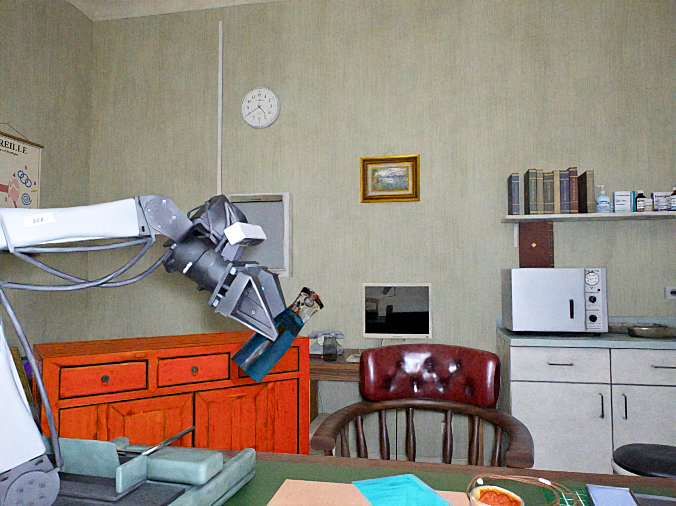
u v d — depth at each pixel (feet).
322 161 10.401
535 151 9.620
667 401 7.298
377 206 10.139
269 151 10.629
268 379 6.787
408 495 2.940
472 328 9.676
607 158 9.373
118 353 5.746
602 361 7.486
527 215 8.963
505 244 9.639
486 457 9.512
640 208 8.996
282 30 10.710
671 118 9.203
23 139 9.500
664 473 5.640
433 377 5.924
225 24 10.965
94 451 2.494
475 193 9.791
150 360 5.939
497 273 9.640
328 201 10.335
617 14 9.466
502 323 9.220
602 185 8.927
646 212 8.602
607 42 9.475
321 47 10.528
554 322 7.946
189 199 10.919
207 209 2.554
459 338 9.712
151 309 10.958
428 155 9.998
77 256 10.977
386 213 10.098
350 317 10.130
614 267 9.258
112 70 11.434
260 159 10.658
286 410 6.956
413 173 9.979
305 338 7.139
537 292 8.015
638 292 9.162
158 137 11.133
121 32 11.439
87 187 11.319
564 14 9.645
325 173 10.376
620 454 6.169
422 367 5.969
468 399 5.709
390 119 10.178
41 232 2.074
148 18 11.327
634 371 7.398
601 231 9.330
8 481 1.968
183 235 2.448
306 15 10.625
